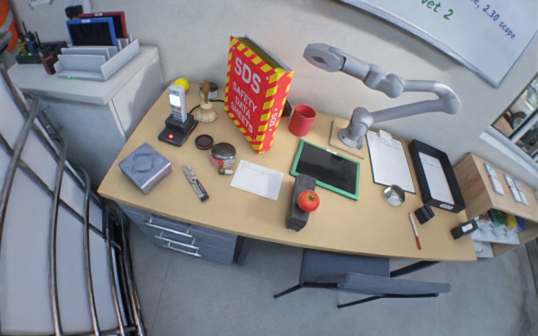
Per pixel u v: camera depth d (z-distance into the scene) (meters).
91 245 0.675
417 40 0.604
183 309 0.982
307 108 0.803
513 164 0.934
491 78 0.595
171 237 0.836
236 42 0.572
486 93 0.666
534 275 1.491
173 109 0.650
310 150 0.779
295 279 1.208
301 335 1.017
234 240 0.709
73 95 0.532
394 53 0.671
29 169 0.363
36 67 0.573
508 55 0.487
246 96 0.648
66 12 0.536
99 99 0.544
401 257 0.626
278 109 0.599
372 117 0.738
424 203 0.764
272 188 0.668
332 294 1.187
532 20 0.328
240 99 0.688
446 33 0.536
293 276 1.216
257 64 0.535
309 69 0.798
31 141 0.398
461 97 0.727
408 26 0.562
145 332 0.846
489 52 0.518
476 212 0.840
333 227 0.633
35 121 0.426
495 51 0.503
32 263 0.315
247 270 1.187
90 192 0.794
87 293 0.506
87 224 0.639
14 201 0.302
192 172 0.635
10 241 0.259
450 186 0.869
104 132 0.706
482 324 1.119
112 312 0.642
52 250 0.389
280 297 1.130
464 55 0.572
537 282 1.401
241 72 0.617
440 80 0.700
